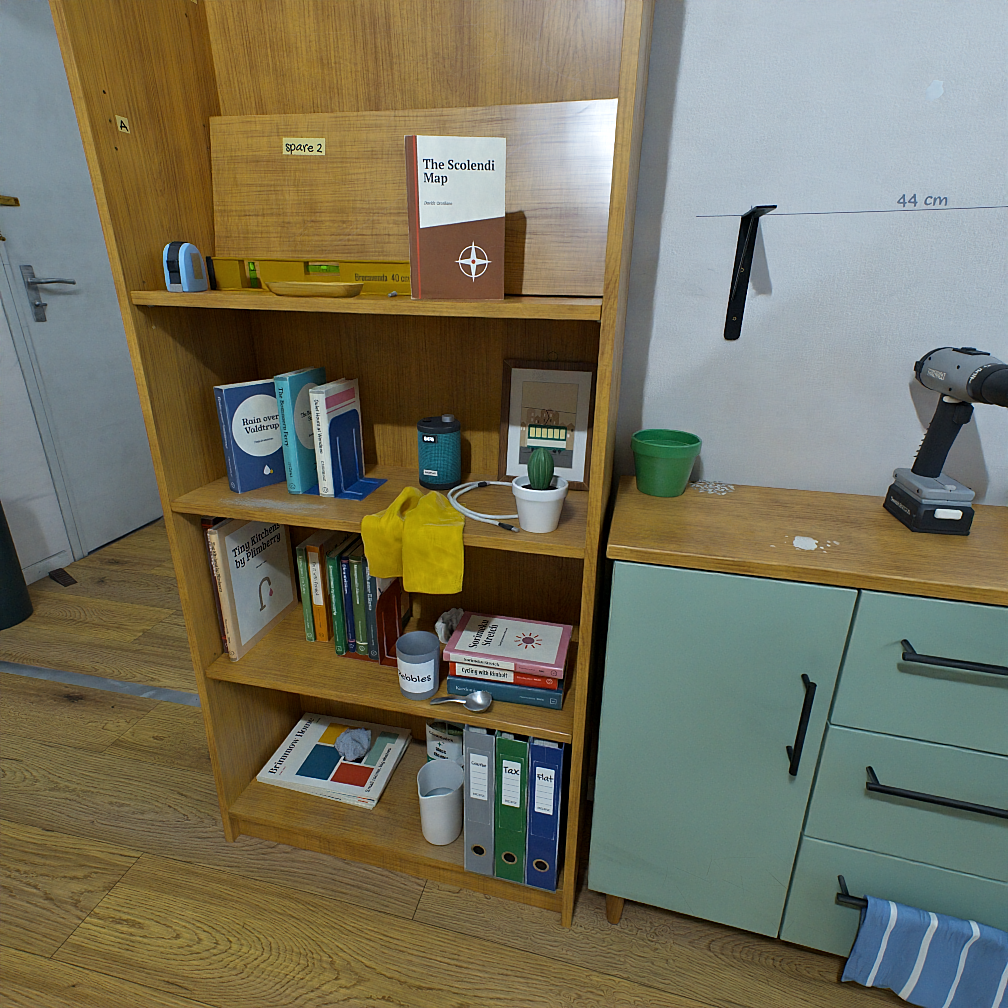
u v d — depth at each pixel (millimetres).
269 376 1198
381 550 934
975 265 883
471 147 781
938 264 892
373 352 1127
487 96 940
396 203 967
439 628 1202
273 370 1191
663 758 918
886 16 817
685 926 1130
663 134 917
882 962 892
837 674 805
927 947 862
